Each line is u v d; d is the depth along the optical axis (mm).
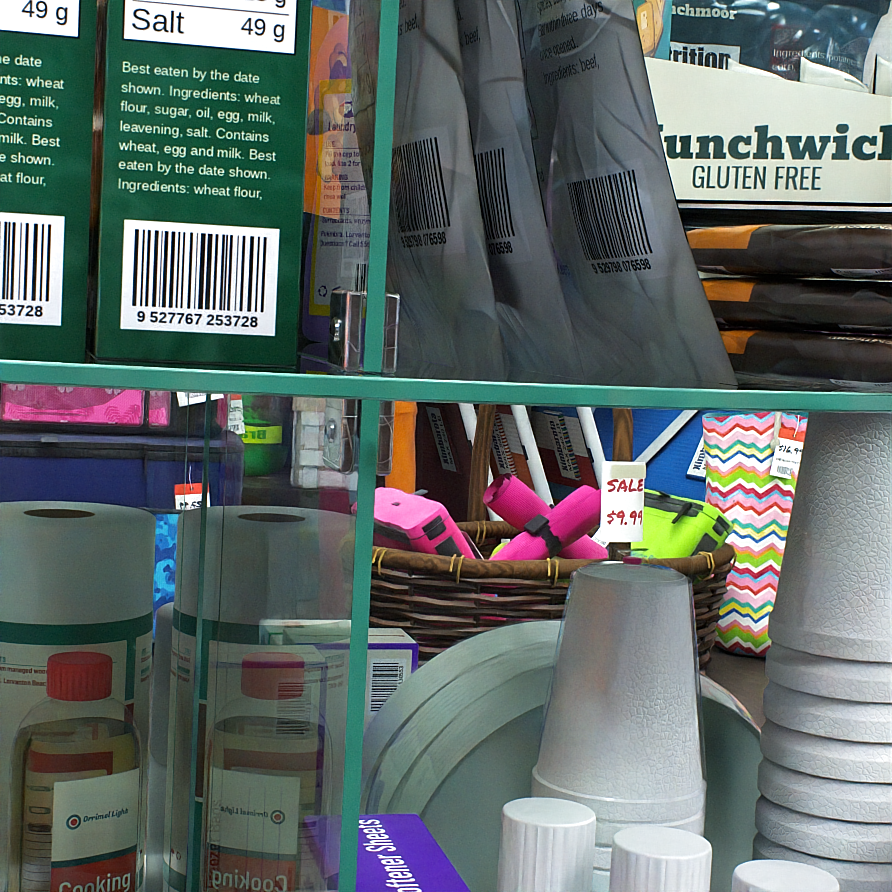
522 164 481
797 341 537
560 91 529
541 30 534
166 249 453
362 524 454
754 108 612
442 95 476
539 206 478
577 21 505
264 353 462
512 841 745
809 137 603
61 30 445
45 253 449
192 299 456
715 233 563
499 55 480
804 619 818
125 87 446
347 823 461
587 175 525
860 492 806
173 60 449
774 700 835
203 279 456
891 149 591
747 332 556
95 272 461
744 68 634
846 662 806
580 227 539
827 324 532
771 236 541
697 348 511
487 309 479
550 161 551
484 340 485
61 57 446
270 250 460
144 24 446
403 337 591
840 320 527
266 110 456
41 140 446
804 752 817
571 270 563
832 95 599
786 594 832
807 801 817
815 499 821
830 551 811
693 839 726
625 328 550
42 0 443
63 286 451
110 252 449
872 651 801
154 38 447
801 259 531
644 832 732
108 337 451
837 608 808
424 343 560
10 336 449
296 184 460
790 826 824
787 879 680
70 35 446
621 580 796
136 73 447
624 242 516
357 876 569
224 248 457
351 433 453
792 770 825
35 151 446
